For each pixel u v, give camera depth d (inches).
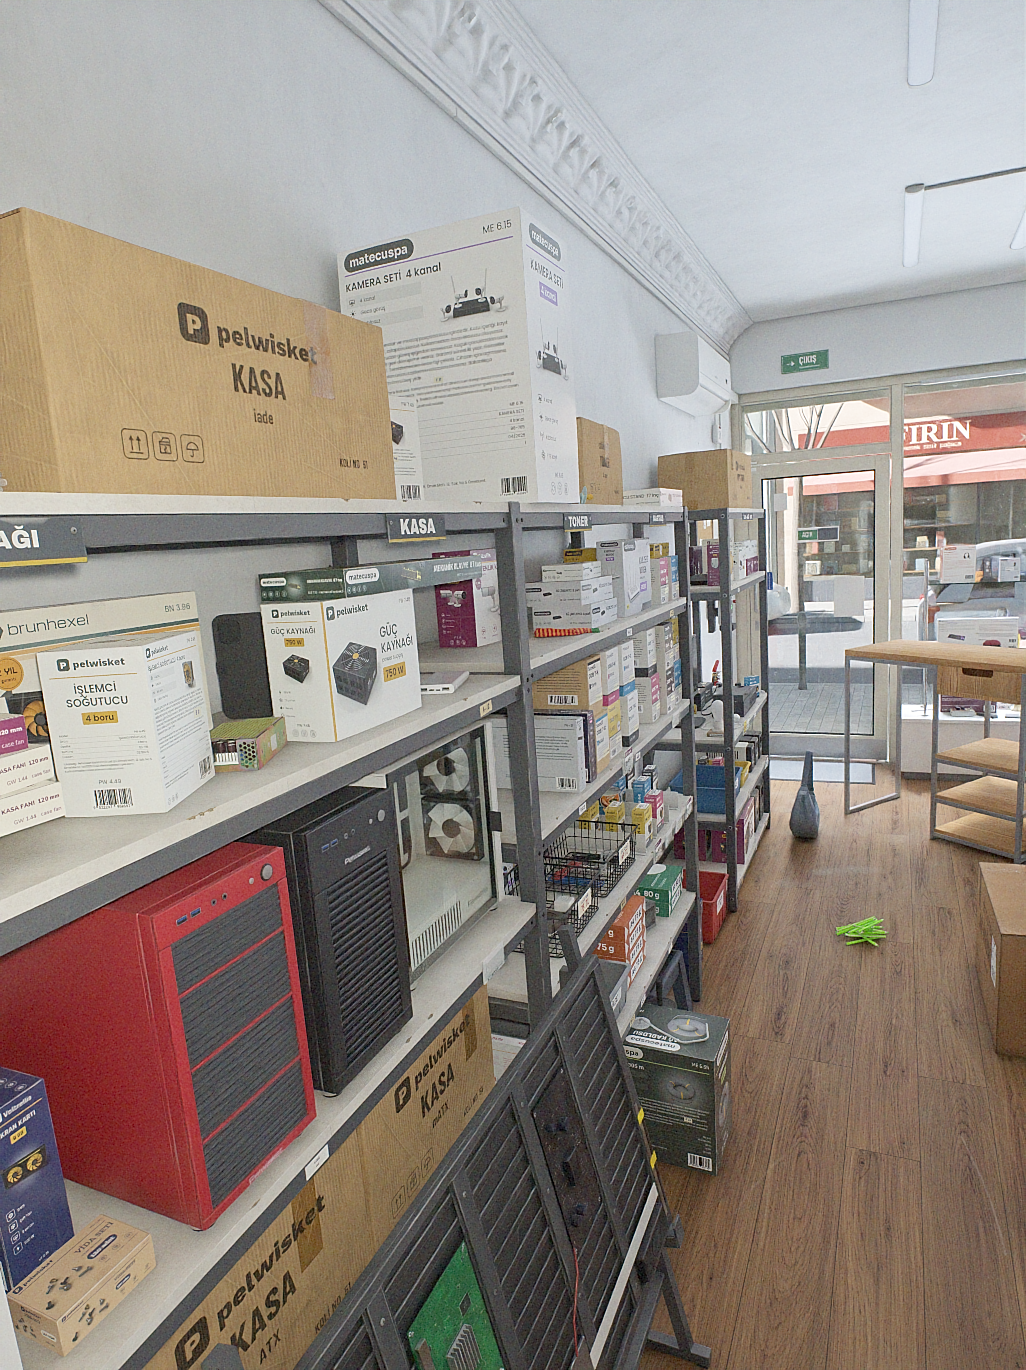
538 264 63.13
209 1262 34.40
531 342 62.12
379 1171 53.36
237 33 58.07
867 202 141.28
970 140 119.35
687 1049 89.04
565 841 101.03
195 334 35.33
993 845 165.31
